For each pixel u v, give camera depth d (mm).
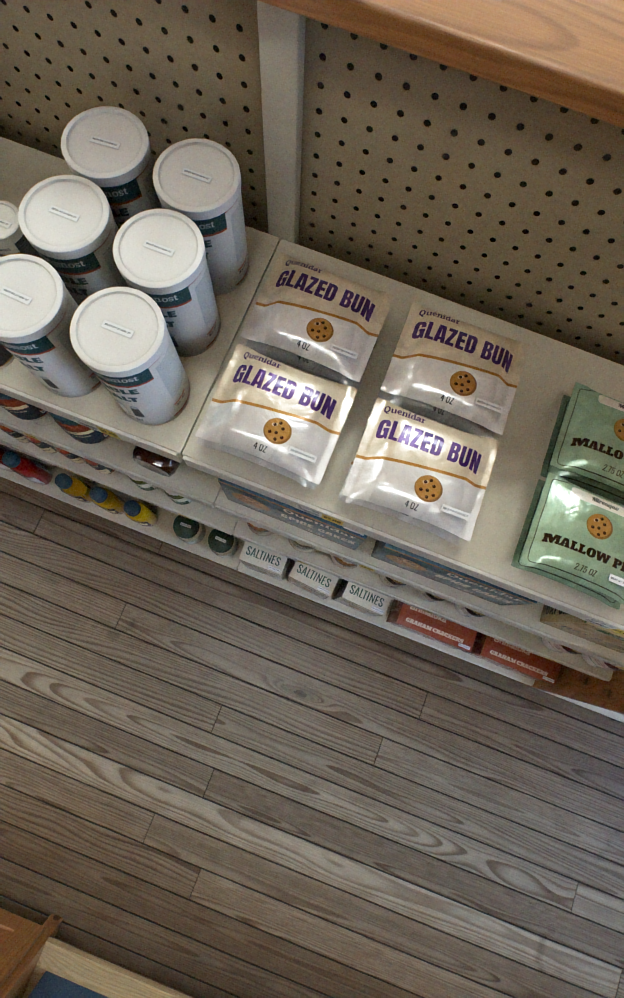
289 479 607
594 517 557
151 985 1319
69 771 1503
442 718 1572
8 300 488
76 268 525
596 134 430
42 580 1605
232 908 1451
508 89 423
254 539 1184
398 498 547
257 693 1566
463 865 1495
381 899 1470
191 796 1503
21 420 897
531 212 521
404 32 375
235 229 564
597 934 1474
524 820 1525
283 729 1549
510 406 586
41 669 1555
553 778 1551
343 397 581
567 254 552
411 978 1434
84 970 1318
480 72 381
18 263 496
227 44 474
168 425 614
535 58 363
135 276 497
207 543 1518
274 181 586
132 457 892
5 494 1653
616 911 1487
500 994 1435
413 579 870
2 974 1153
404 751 1550
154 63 520
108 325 486
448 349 578
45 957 1320
